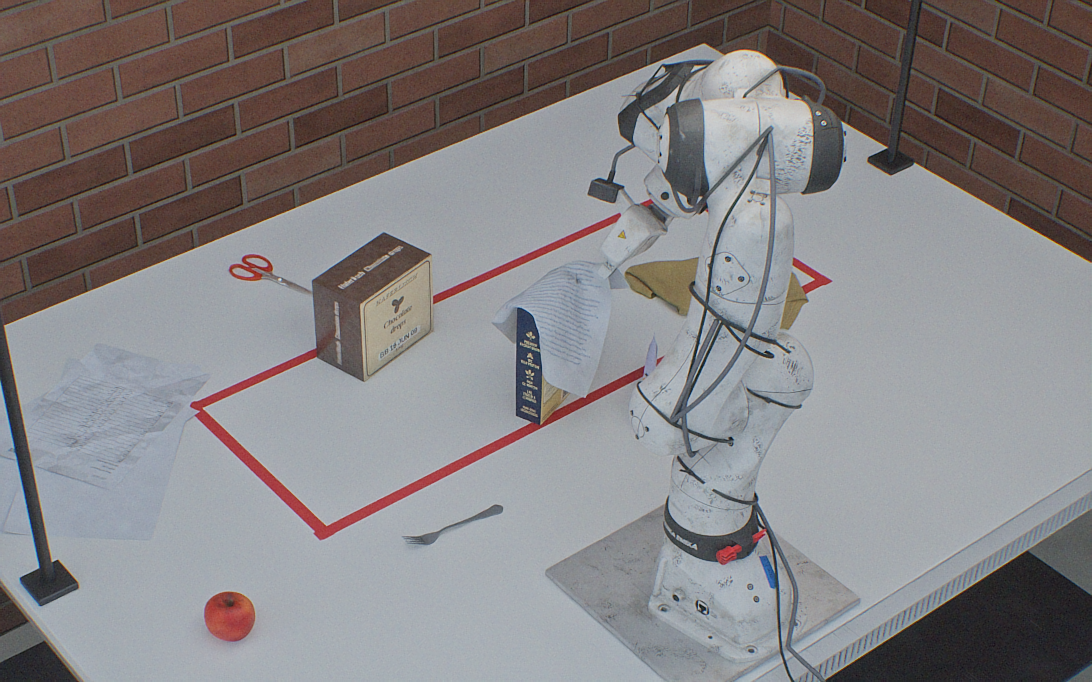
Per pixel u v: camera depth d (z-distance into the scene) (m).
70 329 3.055
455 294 3.129
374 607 2.578
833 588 2.591
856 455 2.820
